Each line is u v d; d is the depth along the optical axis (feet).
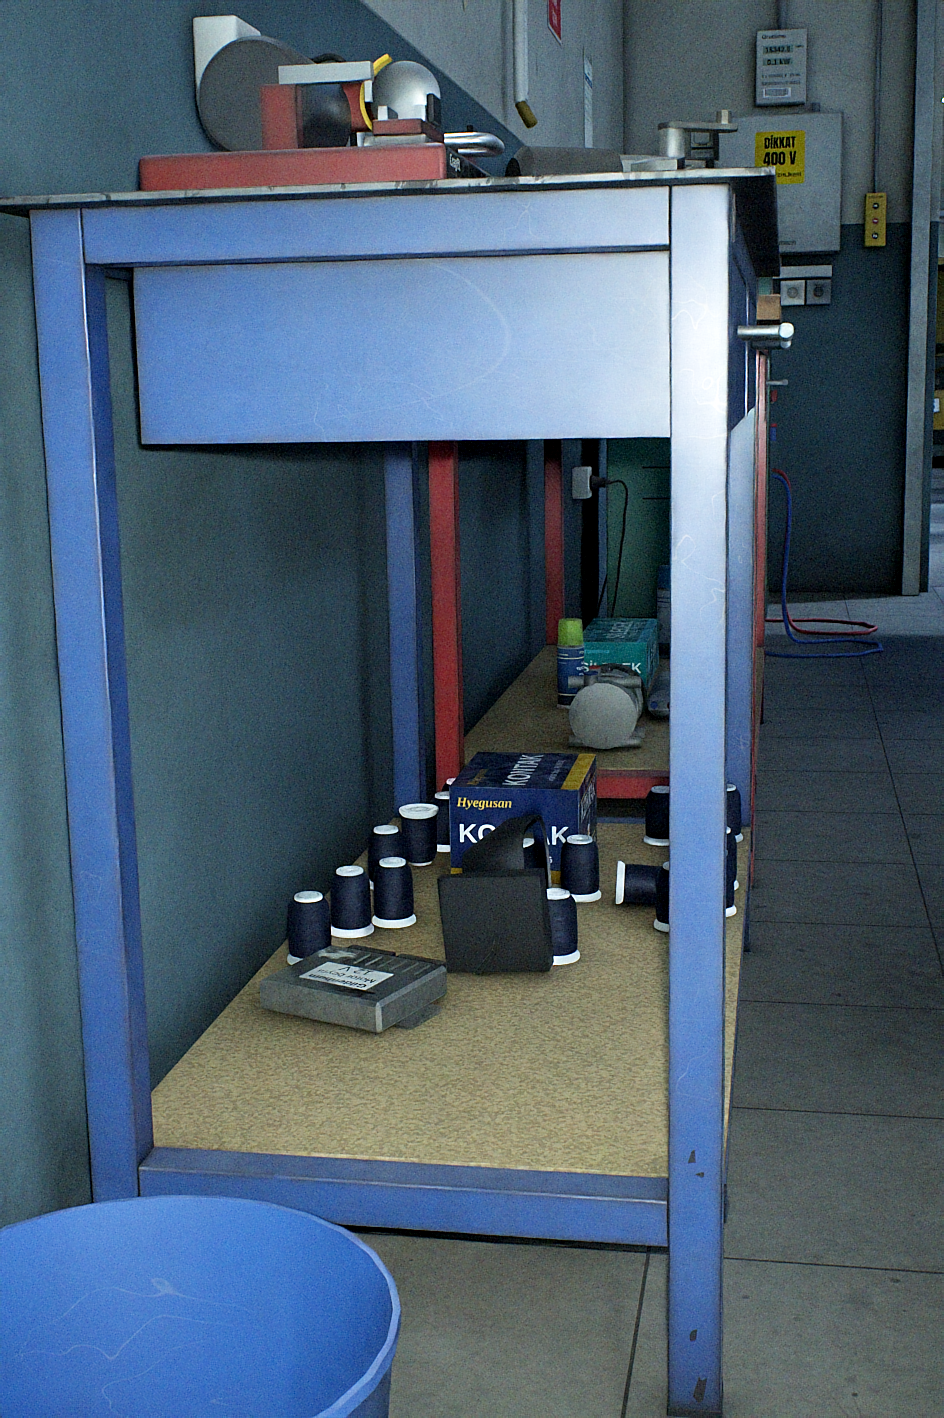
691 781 4.021
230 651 5.996
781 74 19.383
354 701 7.751
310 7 6.883
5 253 4.226
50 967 4.546
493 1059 5.113
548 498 12.846
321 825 7.221
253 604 6.250
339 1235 3.217
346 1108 4.787
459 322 4.055
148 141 5.161
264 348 4.148
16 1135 4.357
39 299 4.081
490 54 11.042
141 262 4.026
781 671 15.146
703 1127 4.174
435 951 6.091
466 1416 4.344
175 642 5.450
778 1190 5.515
